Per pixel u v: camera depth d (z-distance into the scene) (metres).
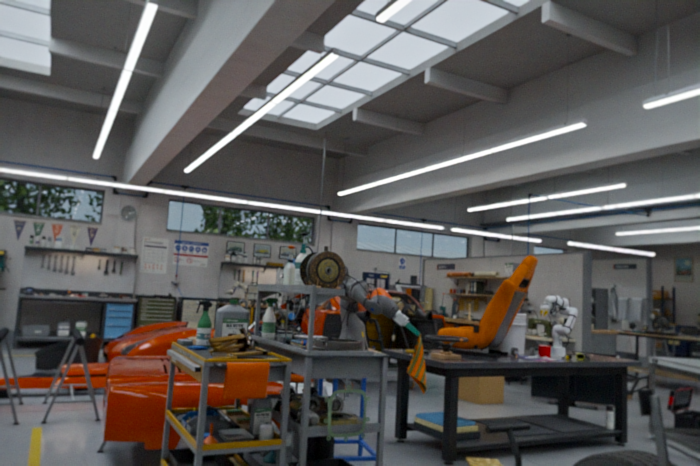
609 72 6.791
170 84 6.814
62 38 7.469
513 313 4.984
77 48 7.551
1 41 8.018
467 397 6.932
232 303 3.444
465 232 14.878
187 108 5.672
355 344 3.112
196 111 5.732
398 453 4.429
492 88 8.210
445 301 11.276
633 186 11.345
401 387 4.797
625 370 5.190
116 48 7.659
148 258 11.067
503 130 8.340
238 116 10.418
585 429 5.028
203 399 2.708
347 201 12.428
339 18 6.482
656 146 6.054
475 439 4.453
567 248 16.654
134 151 9.614
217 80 4.835
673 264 16.577
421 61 7.855
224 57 4.466
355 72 8.382
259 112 6.445
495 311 4.705
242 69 4.559
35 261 10.073
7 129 10.093
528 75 7.778
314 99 9.662
